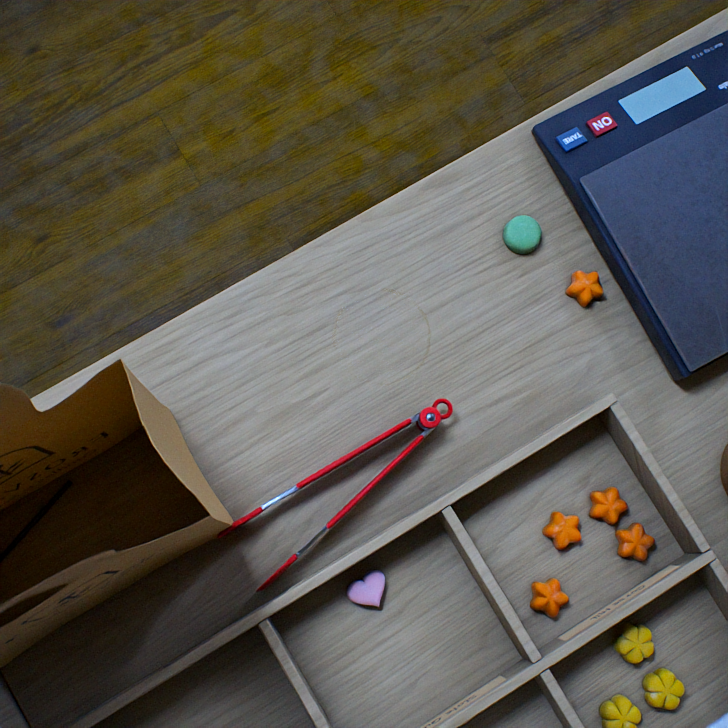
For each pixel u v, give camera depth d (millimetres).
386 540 730
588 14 1845
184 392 783
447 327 805
